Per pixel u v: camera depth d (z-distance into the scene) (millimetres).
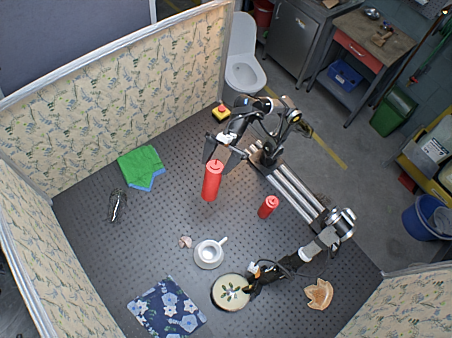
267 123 2519
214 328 1011
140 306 1047
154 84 1211
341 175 2239
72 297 771
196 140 1499
